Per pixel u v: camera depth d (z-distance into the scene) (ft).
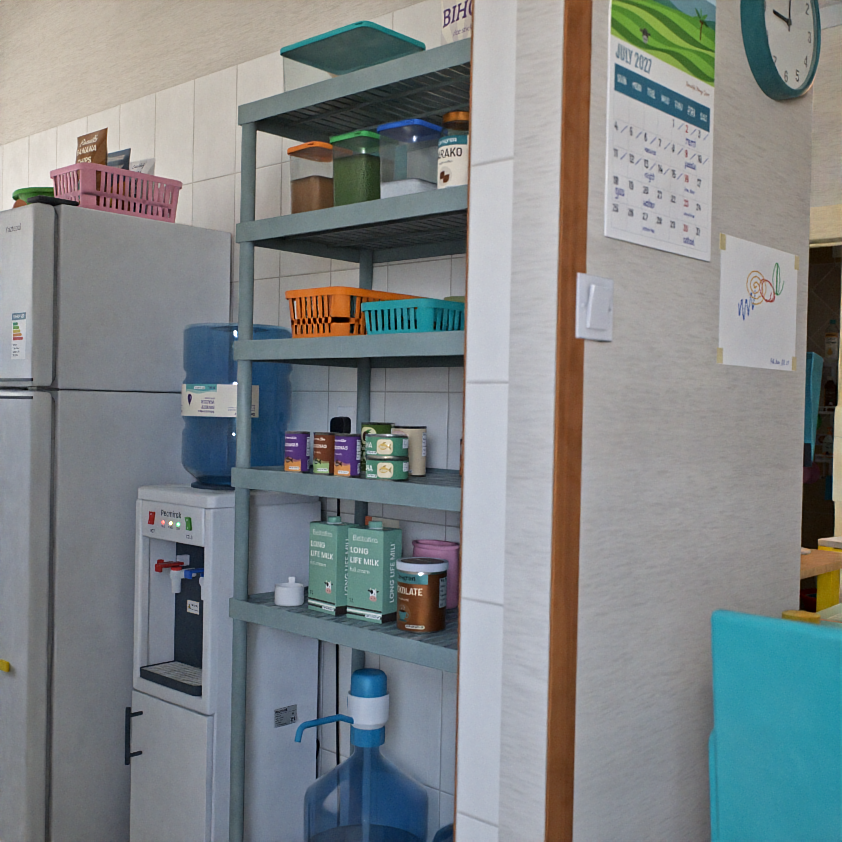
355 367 8.095
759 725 3.709
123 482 8.500
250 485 7.107
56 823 8.143
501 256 4.577
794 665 3.594
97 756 8.392
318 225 6.639
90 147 8.609
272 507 7.959
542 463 4.423
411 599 6.368
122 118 10.650
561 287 4.368
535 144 4.453
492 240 4.612
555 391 4.378
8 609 8.172
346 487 6.455
